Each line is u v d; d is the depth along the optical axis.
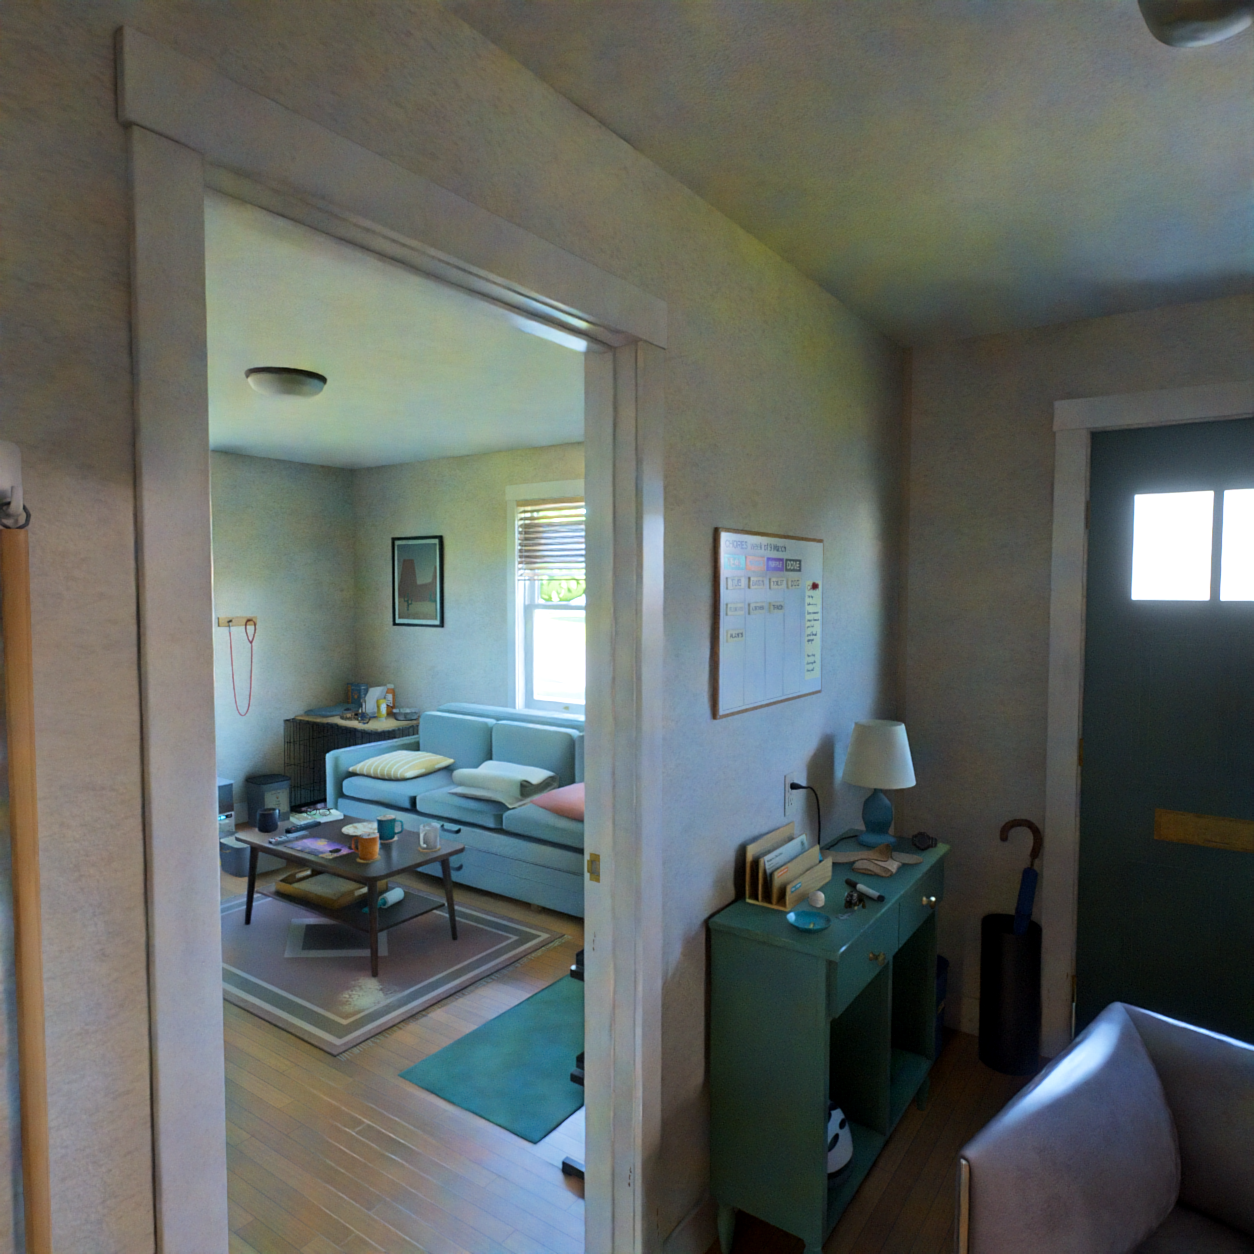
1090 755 2.723
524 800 4.273
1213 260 2.193
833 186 1.791
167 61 0.903
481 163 1.308
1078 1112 1.391
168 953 0.936
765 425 2.136
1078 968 2.769
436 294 1.383
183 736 0.942
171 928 0.938
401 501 5.900
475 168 1.298
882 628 2.921
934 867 2.335
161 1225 0.943
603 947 1.752
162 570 0.918
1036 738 2.809
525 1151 2.339
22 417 0.822
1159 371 2.571
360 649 6.224
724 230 1.934
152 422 0.905
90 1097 0.891
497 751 4.896
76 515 0.863
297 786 5.710
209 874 0.972
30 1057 0.821
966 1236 1.256
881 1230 2.055
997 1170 1.255
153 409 0.905
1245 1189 1.417
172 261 0.916
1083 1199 1.308
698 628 1.895
